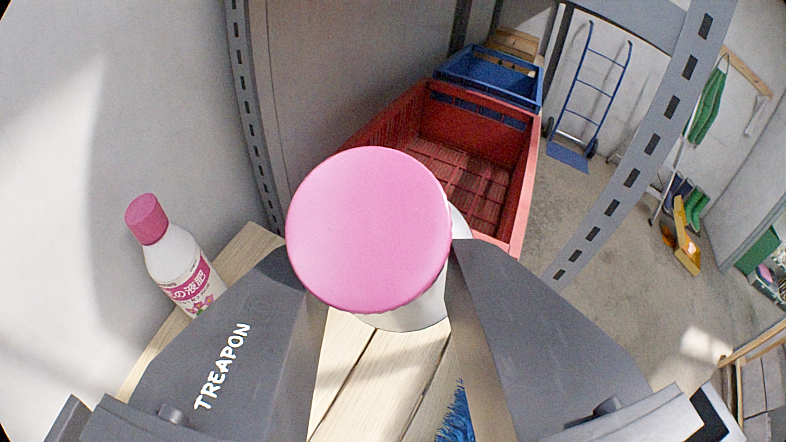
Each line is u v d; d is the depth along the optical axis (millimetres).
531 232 1609
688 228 1828
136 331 300
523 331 60
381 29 646
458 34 1193
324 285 72
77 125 153
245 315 63
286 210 622
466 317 75
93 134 177
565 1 851
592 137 2106
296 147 566
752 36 677
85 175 182
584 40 1740
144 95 223
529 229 1623
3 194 82
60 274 165
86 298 207
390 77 825
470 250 91
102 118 181
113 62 164
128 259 272
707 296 1352
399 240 72
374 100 798
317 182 78
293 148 558
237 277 408
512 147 797
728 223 1519
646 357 1092
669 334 1172
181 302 282
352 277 71
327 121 630
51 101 112
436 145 900
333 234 74
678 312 1271
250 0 290
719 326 1166
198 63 275
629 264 1512
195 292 285
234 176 434
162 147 280
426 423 304
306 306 73
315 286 72
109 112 187
